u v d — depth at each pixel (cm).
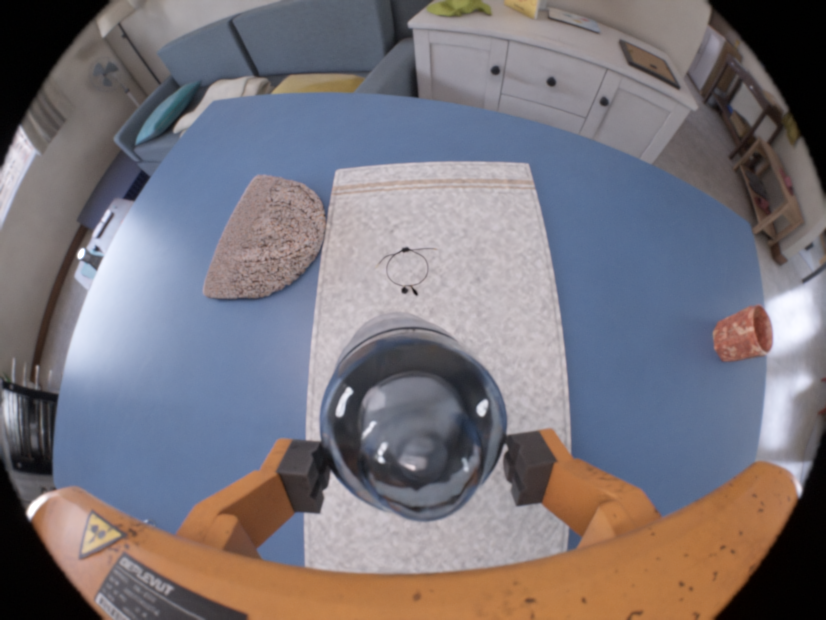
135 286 46.8
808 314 88.0
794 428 70.5
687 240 38.9
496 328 37.5
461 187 44.6
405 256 41.7
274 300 42.1
